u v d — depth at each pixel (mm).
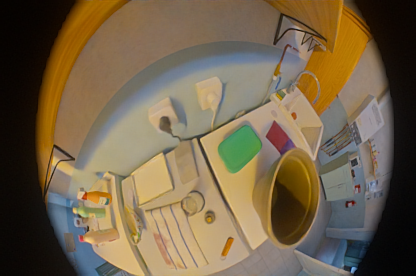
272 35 198
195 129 458
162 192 323
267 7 98
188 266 172
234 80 335
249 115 488
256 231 253
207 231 266
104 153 176
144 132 280
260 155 394
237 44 211
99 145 140
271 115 493
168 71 189
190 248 222
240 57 256
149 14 55
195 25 128
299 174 212
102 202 136
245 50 238
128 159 308
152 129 297
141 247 171
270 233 107
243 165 303
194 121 407
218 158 393
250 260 592
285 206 231
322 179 837
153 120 229
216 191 336
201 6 91
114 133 181
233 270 532
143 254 151
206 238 251
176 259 184
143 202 290
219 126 566
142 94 185
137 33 71
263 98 582
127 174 376
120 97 138
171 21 96
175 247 216
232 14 125
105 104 107
